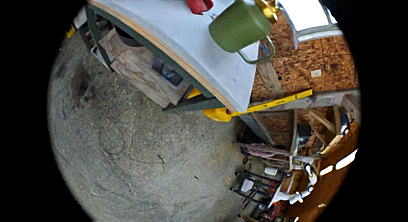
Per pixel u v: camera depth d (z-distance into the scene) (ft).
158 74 1.348
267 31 0.304
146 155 2.497
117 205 1.221
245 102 0.587
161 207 2.309
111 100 1.995
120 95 2.181
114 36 0.904
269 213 5.989
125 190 1.739
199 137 3.667
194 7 0.375
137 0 0.196
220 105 0.786
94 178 1.067
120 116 2.157
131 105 2.386
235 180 4.891
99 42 0.717
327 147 1.320
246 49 0.701
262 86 3.071
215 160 4.047
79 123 1.141
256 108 3.320
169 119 3.067
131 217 1.307
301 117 2.933
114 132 1.988
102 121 1.766
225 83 0.488
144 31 0.326
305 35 0.915
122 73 1.868
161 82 1.496
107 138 1.812
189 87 1.864
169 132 3.029
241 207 5.634
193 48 0.390
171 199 2.648
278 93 2.763
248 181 4.063
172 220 2.337
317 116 1.827
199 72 0.467
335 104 1.000
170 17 0.322
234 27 0.346
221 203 4.153
